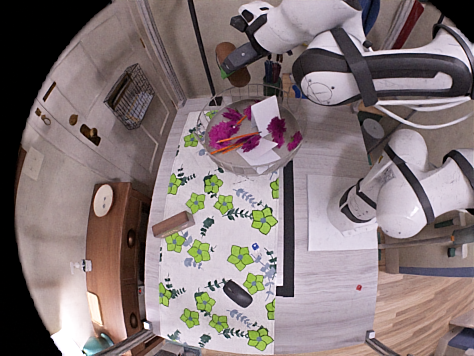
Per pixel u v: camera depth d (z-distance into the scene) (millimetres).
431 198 213
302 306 546
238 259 581
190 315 519
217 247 589
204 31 861
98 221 598
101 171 697
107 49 438
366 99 182
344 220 541
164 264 562
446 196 196
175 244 584
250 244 596
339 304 548
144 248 1061
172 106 1455
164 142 1426
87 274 522
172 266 563
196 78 1334
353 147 714
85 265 490
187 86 1413
